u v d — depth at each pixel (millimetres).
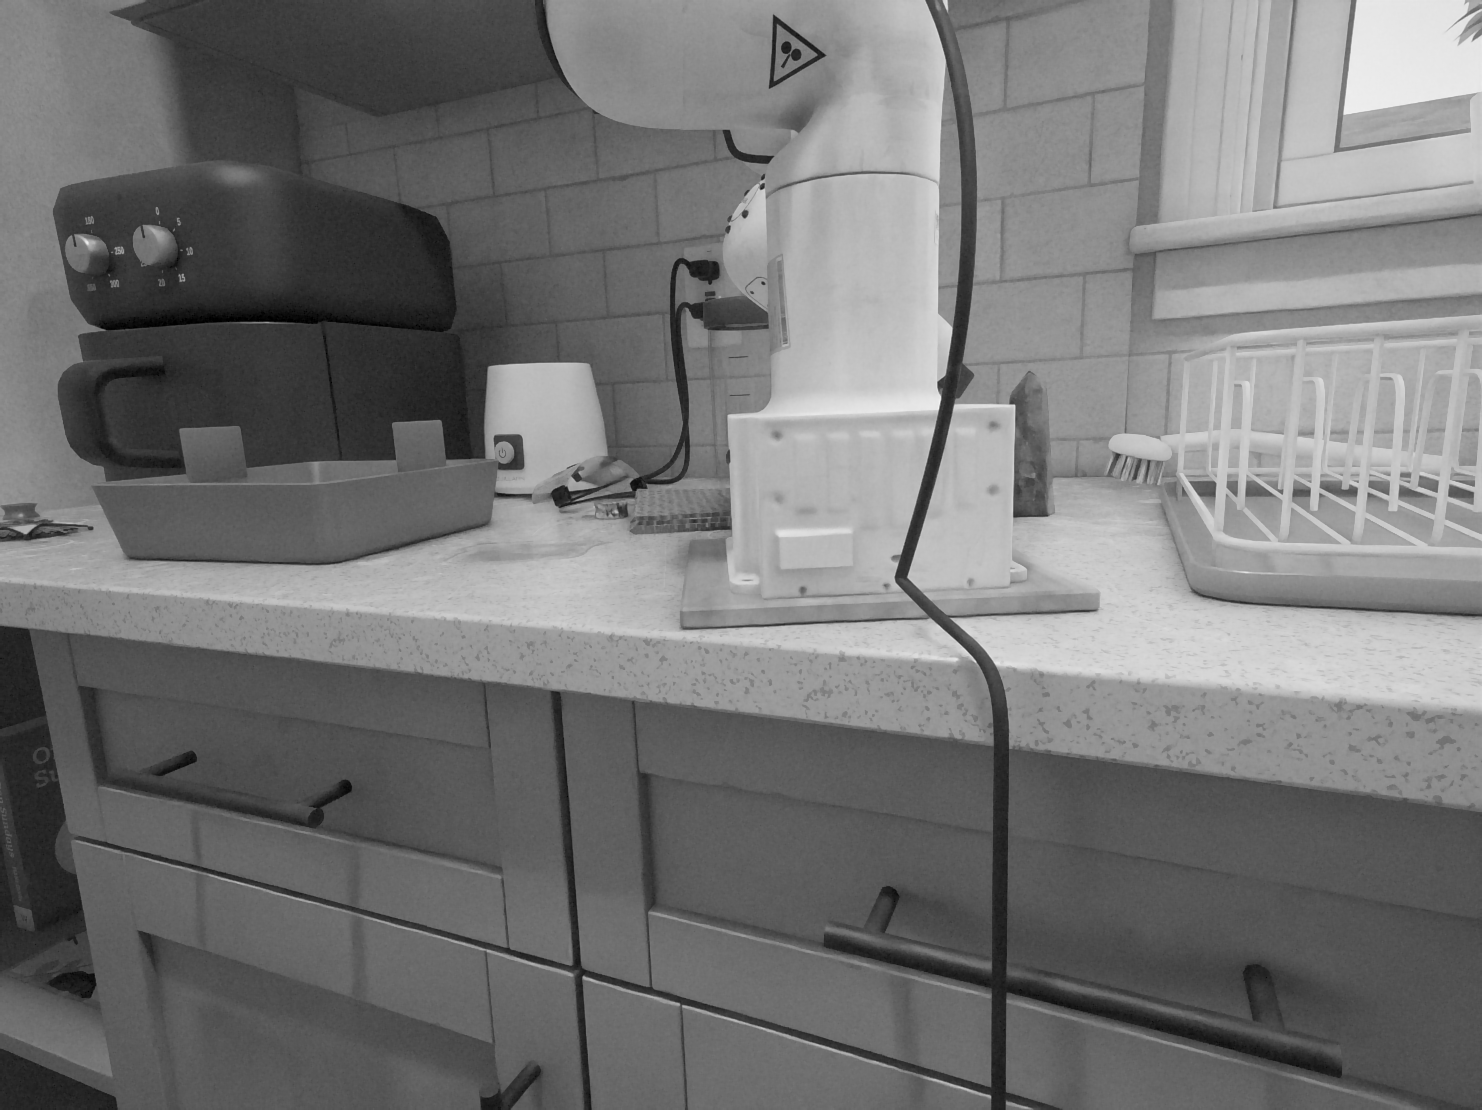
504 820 429
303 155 1185
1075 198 812
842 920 369
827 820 363
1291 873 287
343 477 725
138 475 809
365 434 833
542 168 1038
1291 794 282
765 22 344
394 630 401
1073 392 843
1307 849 283
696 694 339
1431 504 574
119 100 987
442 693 431
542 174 1039
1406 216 696
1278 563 414
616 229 1013
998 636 317
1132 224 797
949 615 346
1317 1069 260
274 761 507
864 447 339
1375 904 286
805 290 373
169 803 544
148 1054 607
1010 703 288
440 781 454
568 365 861
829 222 362
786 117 379
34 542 677
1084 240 815
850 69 352
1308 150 804
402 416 878
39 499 927
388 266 856
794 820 370
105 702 565
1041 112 810
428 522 602
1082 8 783
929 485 296
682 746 377
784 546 342
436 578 470
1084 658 288
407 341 882
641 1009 415
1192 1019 273
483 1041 477
